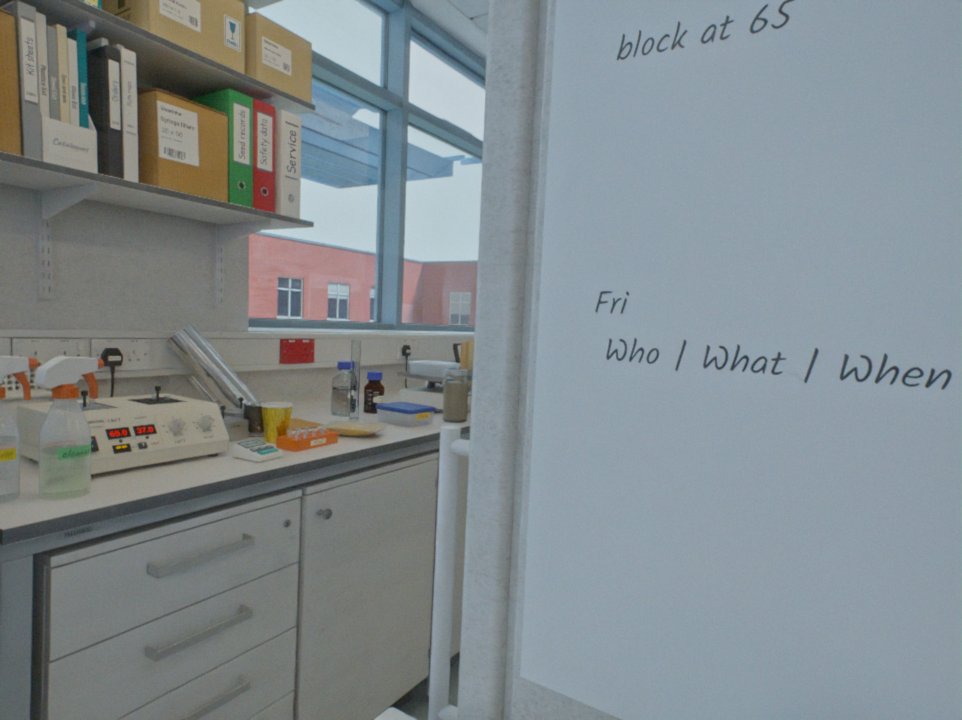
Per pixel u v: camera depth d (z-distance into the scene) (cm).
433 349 283.7
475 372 57.9
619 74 48.8
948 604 38.9
